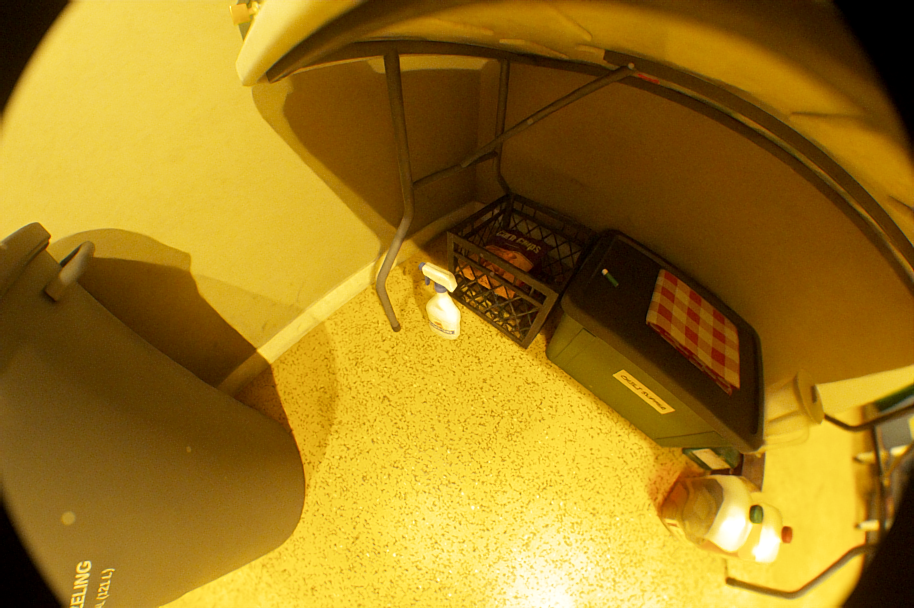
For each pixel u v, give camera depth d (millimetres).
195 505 155
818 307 222
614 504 415
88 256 88
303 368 657
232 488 235
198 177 276
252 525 246
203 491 178
